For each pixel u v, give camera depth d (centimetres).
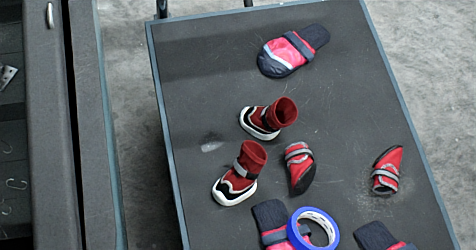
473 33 215.6
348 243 143.8
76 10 143.2
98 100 130.1
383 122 161.2
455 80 205.3
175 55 174.4
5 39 165.1
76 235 107.4
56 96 122.3
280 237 141.8
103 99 134.0
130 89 206.7
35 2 135.4
